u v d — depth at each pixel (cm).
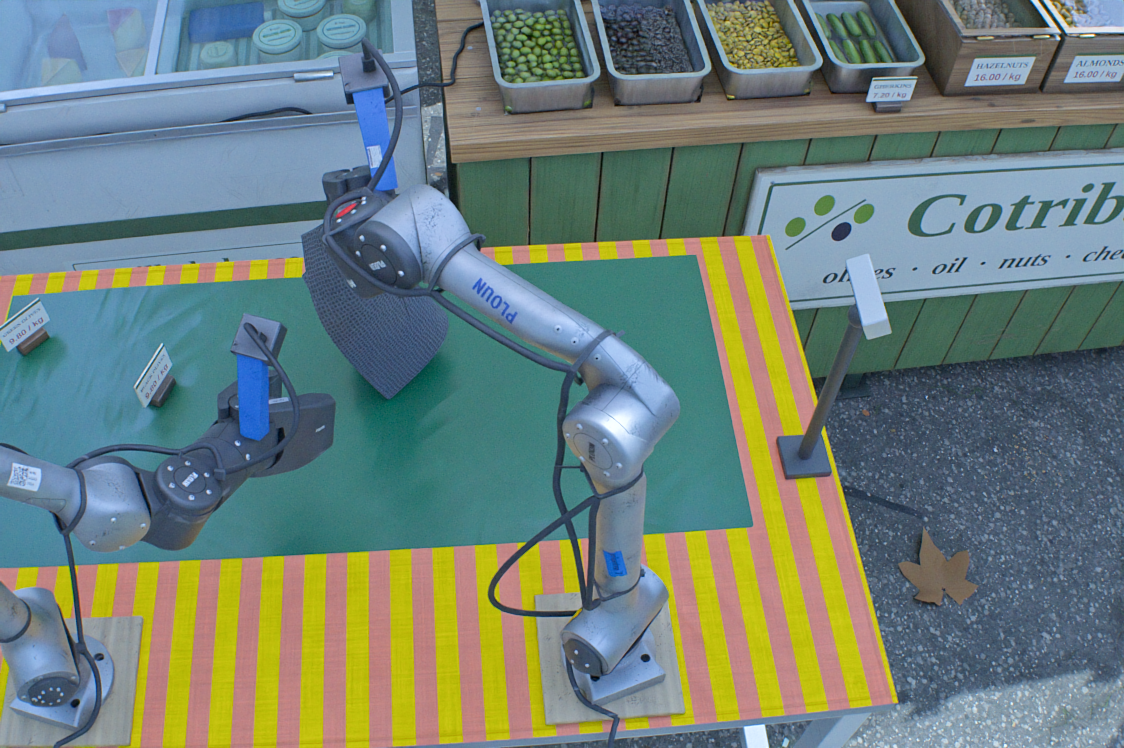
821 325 215.8
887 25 178.5
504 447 136.5
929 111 169.6
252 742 112.8
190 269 153.4
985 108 170.7
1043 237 200.5
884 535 219.4
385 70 92.5
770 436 138.6
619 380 81.5
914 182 183.4
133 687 115.0
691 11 172.9
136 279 152.1
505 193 174.4
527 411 140.0
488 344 146.4
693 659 120.1
